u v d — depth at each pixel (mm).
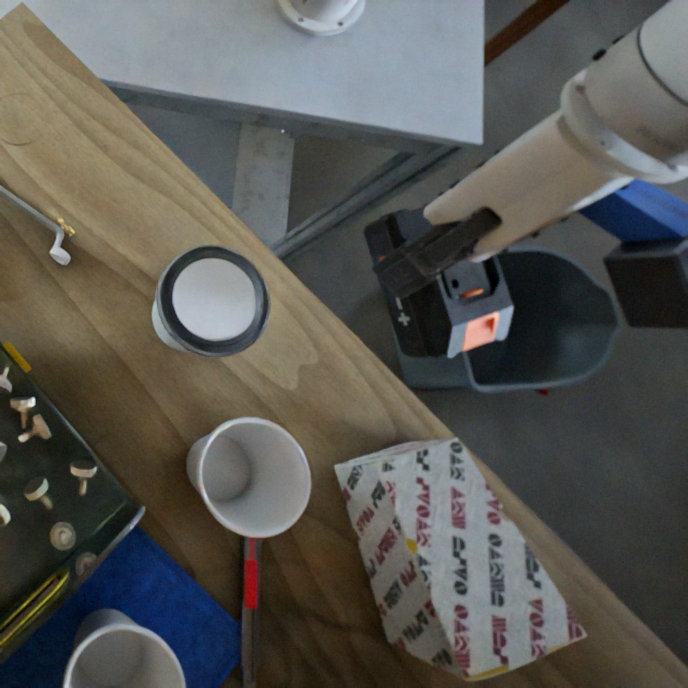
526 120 1627
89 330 583
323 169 1592
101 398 568
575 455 1421
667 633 1332
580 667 515
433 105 794
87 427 561
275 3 827
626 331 1491
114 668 502
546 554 536
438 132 785
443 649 442
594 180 309
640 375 1466
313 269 1528
